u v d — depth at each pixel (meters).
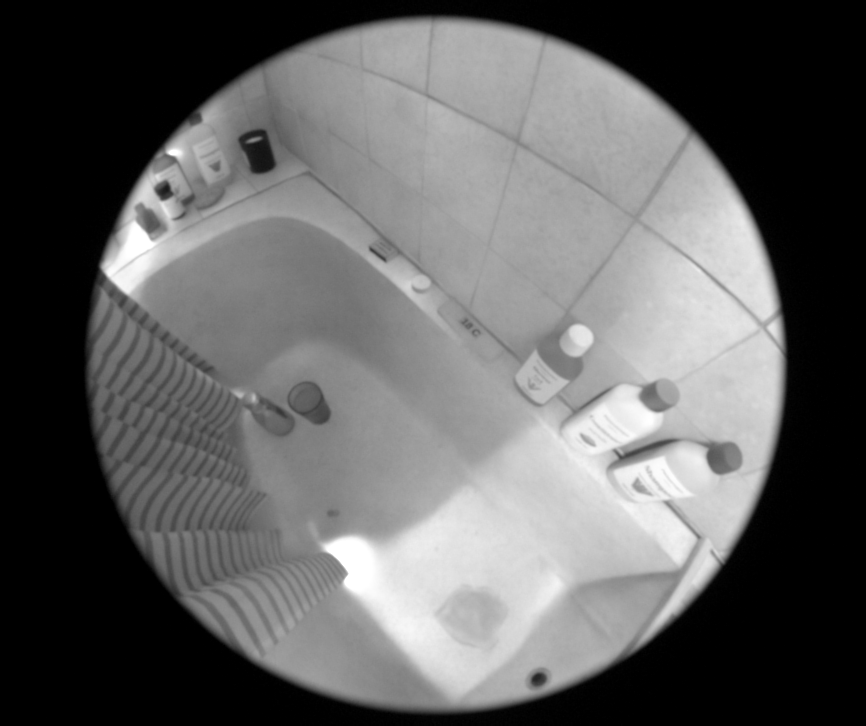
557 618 0.700
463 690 0.609
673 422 0.364
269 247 0.727
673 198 0.230
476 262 0.488
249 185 0.721
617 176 0.256
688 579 0.373
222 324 0.776
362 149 0.533
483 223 0.425
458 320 0.551
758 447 0.277
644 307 0.313
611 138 0.238
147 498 0.327
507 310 0.499
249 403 0.668
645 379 0.367
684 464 0.317
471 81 0.299
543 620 0.697
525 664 0.645
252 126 0.719
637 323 0.331
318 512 0.779
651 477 0.368
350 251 0.654
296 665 0.418
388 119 0.433
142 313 0.521
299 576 0.384
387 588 0.712
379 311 0.740
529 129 0.290
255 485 0.779
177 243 0.616
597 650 0.657
